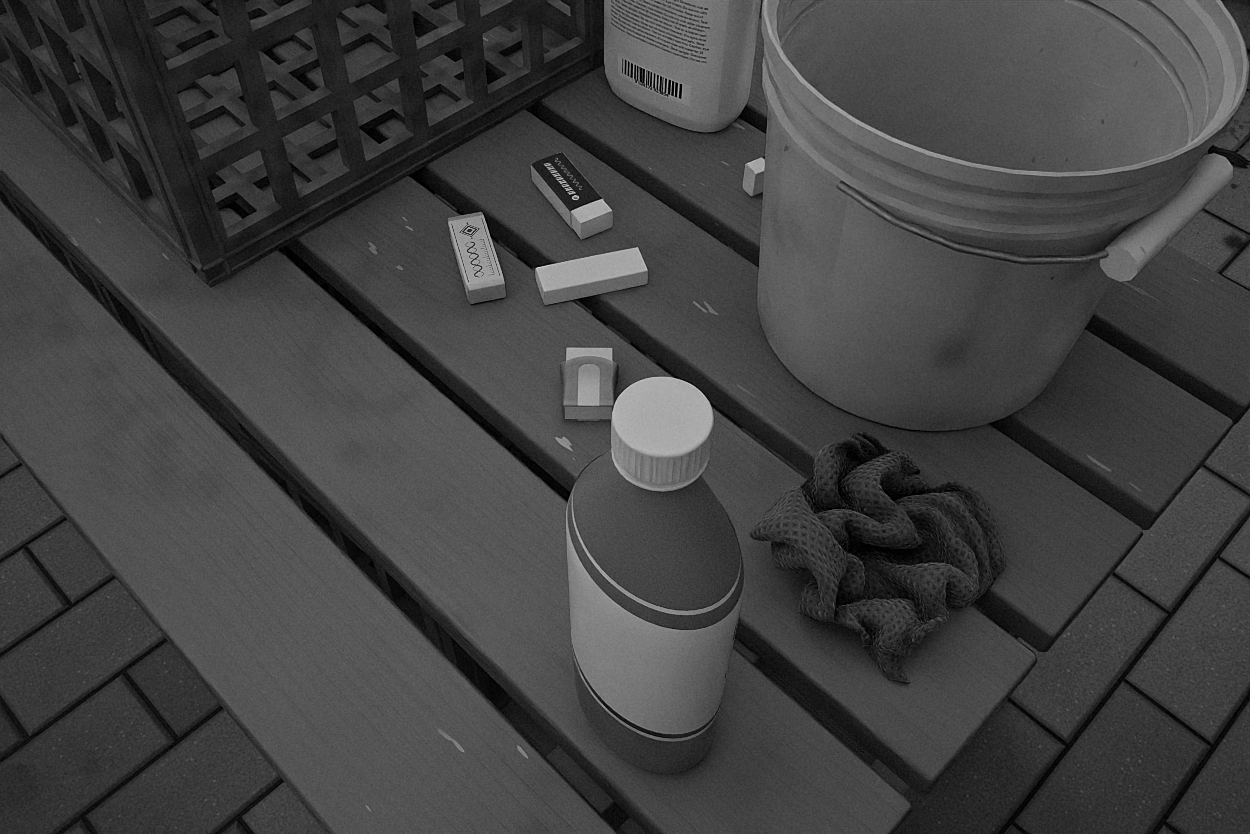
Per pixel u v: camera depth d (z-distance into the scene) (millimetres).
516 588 561
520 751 511
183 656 539
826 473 569
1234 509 1266
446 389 1102
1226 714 1119
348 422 621
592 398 616
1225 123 475
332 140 754
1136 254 489
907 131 686
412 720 519
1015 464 612
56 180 736
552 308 675
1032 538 584
